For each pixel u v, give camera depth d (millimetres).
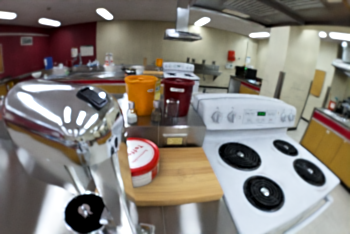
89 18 4065
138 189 415
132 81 606
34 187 354
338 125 1328
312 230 707
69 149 84
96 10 3286
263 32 4192
